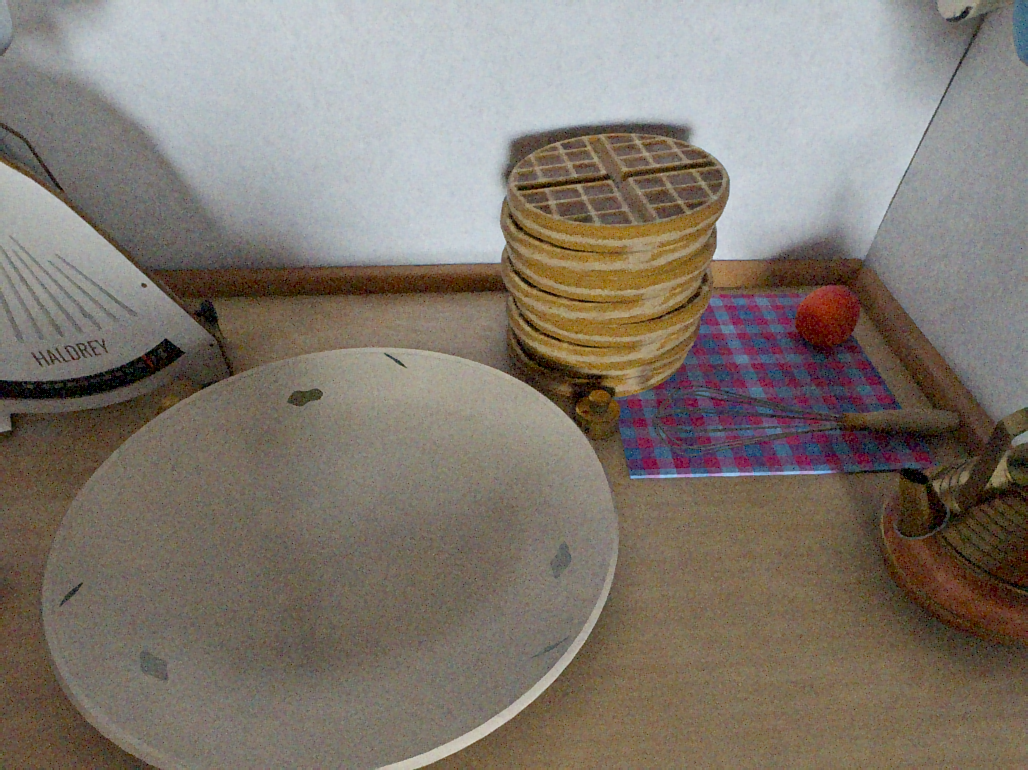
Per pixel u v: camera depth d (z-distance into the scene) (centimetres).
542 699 37.4
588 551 39.5
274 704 34.7
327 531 43.5
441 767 34.7
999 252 50.1
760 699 37.6
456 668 36.2
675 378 56.3
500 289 65.5
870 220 64.0
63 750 34.9
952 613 37.6
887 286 63.6
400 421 50.0
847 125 57.0
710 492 48.1
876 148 58.7
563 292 47.3
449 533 43.6
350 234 61.8
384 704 34.7
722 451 50.5
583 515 41.6
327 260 63.8
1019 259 48.3
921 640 40.3
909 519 37.9
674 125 55.9
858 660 39.3
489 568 41.6
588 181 48.0
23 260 43.0
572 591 37.8
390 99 53.1
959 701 37.7
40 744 35.1
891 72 54.1
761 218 63.1
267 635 38.3
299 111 53.4
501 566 41.6
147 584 39.4
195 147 55.2
